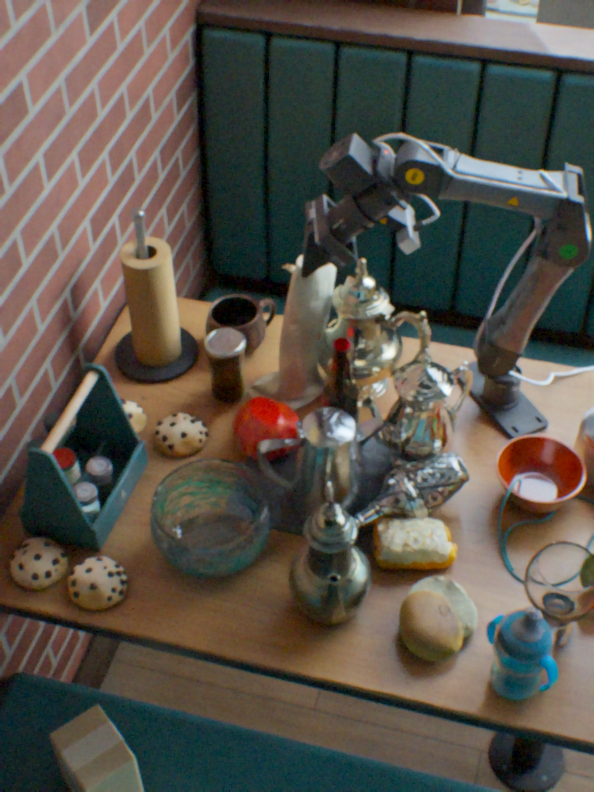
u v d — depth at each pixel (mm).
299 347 1872
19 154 1644
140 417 1917
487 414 1941
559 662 1602
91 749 1655
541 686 1521
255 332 2001
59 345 1905
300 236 2493
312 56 2225
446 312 2669
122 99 1974
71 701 1877
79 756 1647
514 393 1919
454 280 2470
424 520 1722
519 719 1541
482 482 1835
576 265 1686
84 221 1912
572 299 2409
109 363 2040
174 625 1651
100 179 1945
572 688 1573
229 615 1662
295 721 2359
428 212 2363
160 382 2003
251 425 1838
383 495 1736
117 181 2020
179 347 2026
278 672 1604
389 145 2292
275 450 1833
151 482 1843
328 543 1524
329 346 1907
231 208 2494
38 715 1860
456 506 1801
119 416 1797
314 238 1751
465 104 2199
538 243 1678
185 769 1791
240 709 2380
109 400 1777
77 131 1820
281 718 2364
